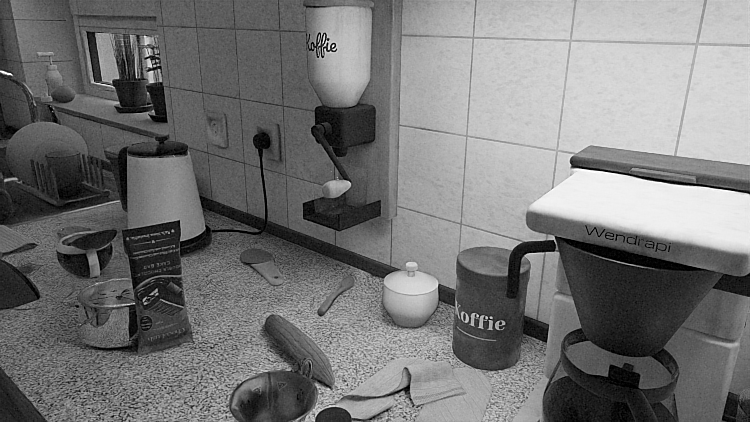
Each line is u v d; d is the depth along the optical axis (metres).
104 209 1.427
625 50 0.699
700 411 0.601
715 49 0.637
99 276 1.061
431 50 0.886
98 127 1.775
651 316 0.464
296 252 1.180
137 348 0.833
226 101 1.286
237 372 0.779
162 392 0.736
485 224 0.896
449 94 0.883
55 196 1.453
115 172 1.370
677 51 0.662
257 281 1.048
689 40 0.651
